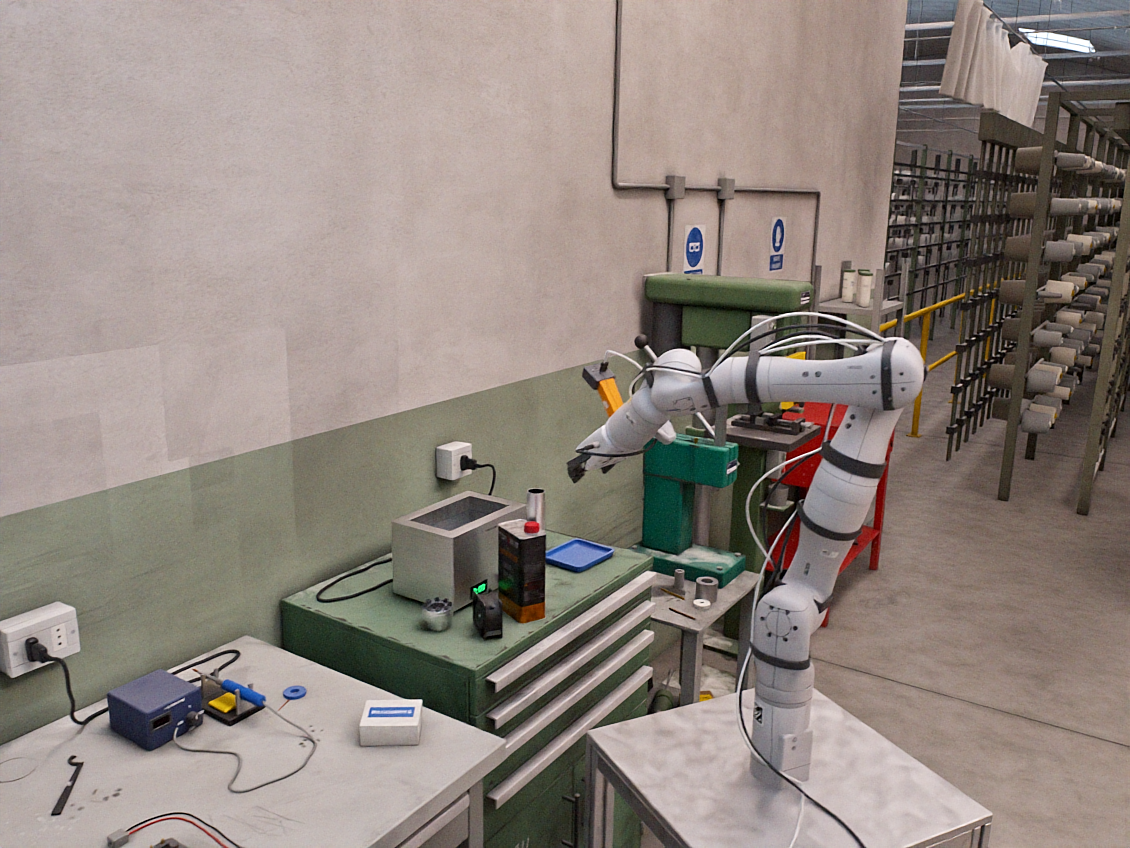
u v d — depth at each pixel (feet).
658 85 10.446
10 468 5.119
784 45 13.264
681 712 5.734
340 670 6.629
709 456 8.788
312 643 6.747
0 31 4.752
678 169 11.126
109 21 5.217
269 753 5.261
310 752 5.256
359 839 4.576
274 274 6.429
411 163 7.382
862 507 4.588
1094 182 27.145
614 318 10.371
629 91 9.951
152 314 5.705
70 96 5.099
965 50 19.194
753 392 4.555
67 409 5.343
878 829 4.687
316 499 7.054
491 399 8.701
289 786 4.973
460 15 7.603
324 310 6.853
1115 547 16.848
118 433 5.630
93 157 5.257
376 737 5.338
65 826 4.616
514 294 8.765
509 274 8.656
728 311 10.157
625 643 7.602
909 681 12.073
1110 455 22.975
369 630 6.398
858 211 17.246
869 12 16.188
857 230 17.358
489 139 8.137
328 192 6.723
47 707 5.492
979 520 18.174
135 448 5.738
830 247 16.198
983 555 16.388
